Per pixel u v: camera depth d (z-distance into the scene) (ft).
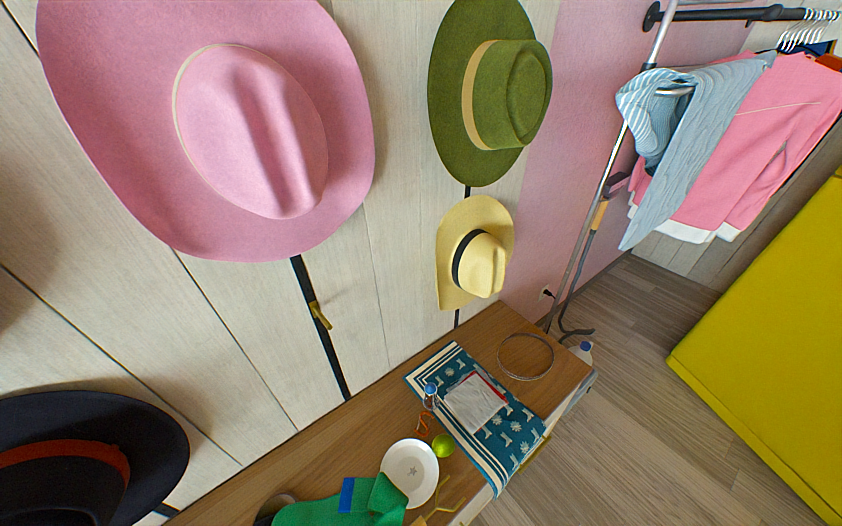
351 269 2.260
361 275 2.356
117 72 1.034
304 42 1.321
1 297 1.190
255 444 2.585
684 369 5.435
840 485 3.717
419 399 3.139
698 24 3.971
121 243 1.338
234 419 2.289
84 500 1.402
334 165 1.645
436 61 1.770
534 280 4.975
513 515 4.032
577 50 2.715
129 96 1.075
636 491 4.220
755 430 4.505
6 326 1.241
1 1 0.894
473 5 1.782
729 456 4.544
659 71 1.844
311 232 1.760
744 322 4.444
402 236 2.421
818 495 3.943
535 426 2.885
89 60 0.980
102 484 1.512
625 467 4.451
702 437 4.758
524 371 3.376
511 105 1.801
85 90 0.989
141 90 1.086
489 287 2.797
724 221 4.123
